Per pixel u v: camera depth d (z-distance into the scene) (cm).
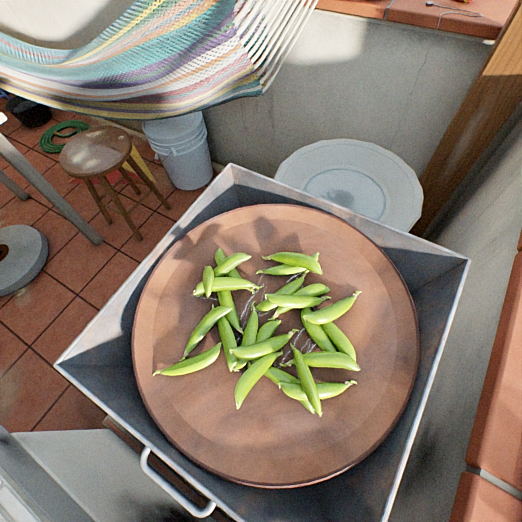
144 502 47.8
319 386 29.8
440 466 38.5
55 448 46.1
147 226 158.3
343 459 27.7
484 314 47.3
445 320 32.5
